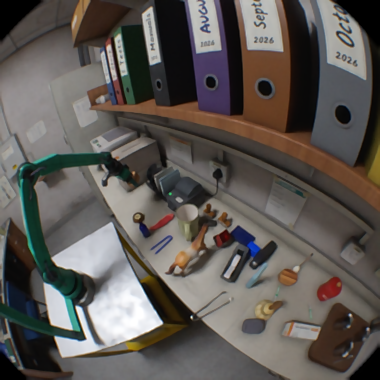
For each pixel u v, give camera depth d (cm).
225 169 66.8
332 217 38.7
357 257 28.7
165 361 80.8
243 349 34.0
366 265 26.8
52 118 133.5
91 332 37.8
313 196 42.8
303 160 17.4
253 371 62.3
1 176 97.9
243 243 64.8
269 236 66.2
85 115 121.9
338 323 23.6
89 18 31.0
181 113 31.5
